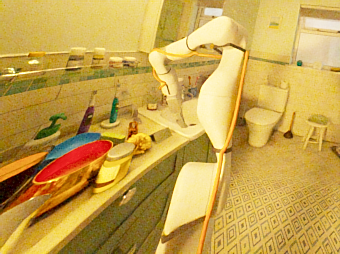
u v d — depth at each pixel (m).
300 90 2.364
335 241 0.991
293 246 0.937
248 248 0.904
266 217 1.024
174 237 0.263
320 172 1.485
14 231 0.385
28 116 0.575
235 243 0.911
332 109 2.215
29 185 0.447
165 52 0.554
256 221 0.999
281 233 0.969
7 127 0.556
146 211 0.615
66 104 0.636
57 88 0.607
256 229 0.967
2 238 0.377
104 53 0.749
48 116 0.607
